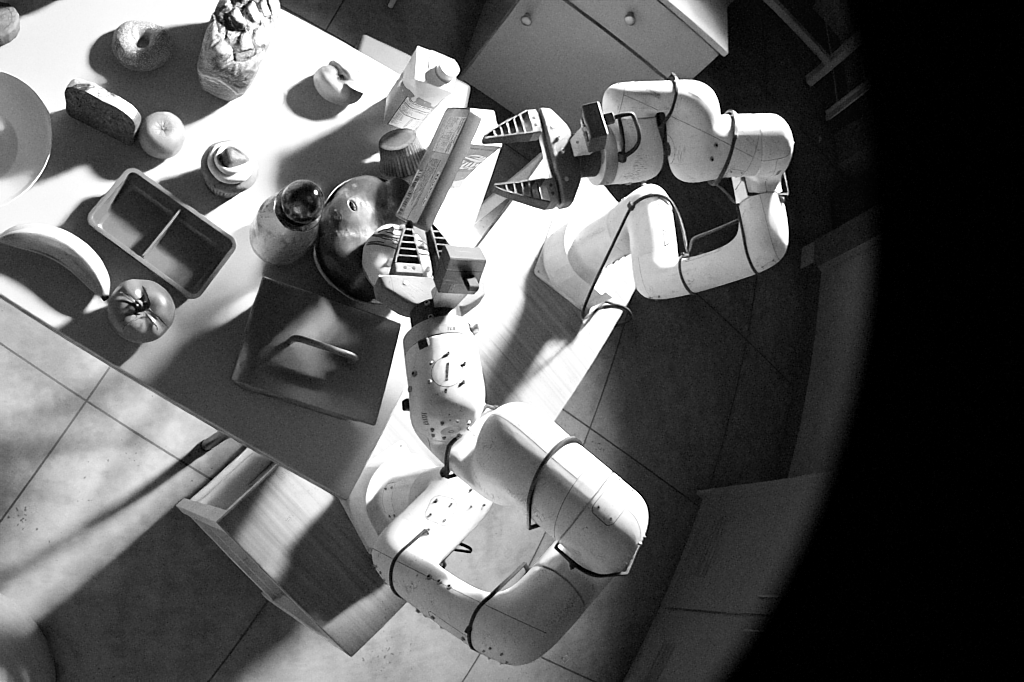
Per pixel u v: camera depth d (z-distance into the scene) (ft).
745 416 4.652
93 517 4.776
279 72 3.300
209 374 2.810
